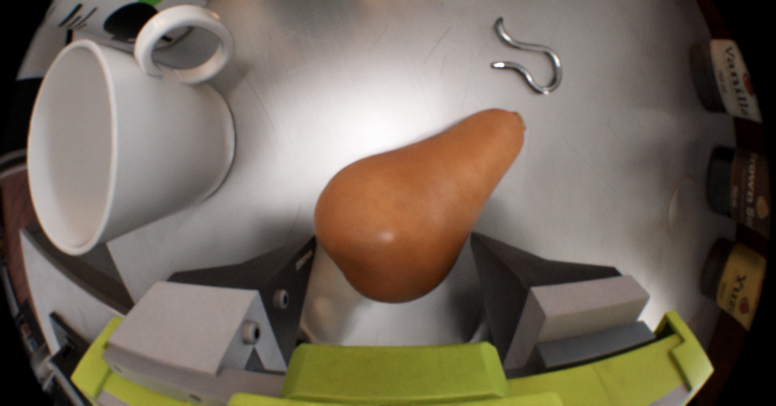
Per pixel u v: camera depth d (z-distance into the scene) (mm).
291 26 144
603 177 166
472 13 145
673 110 157
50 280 217
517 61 151
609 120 159
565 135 160
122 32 100
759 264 88
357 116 156
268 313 78
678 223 177
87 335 233
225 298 70
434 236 104
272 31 144
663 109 157
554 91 155
